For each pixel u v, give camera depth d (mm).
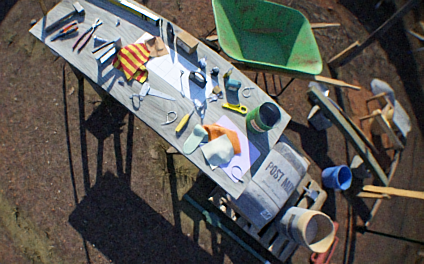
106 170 1727
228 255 1635
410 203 1637
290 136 1748
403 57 1892
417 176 1677
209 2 1920
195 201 1692
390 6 2034
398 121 1345
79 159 1737
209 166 962
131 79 1011
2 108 1796
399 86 1834
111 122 1768
